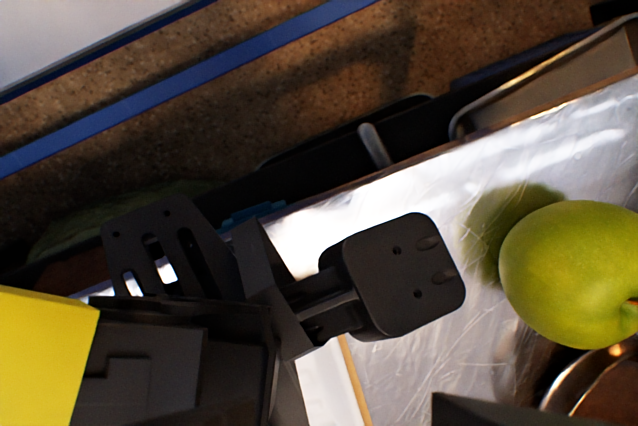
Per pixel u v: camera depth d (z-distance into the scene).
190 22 1.126
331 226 0.375
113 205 1.063
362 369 0.414
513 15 1.178
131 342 0.141
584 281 0.305
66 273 0.719
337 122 1.217
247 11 1.129
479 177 0.373
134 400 0.139
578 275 0.306
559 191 0.382
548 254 0.318
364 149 0.763
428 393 0.426
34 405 0.128
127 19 0.292
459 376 0.423
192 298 0.213
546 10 1.181
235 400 0.098
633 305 0.330
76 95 1.151
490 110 0.772
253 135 1.210
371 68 1.187
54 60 0.295
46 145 0.984
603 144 0.374
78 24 0.290
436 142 0.785
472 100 0.771
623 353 0.375
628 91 0.364
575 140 0.371
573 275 0.307
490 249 0.391
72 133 0.982
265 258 0.235
